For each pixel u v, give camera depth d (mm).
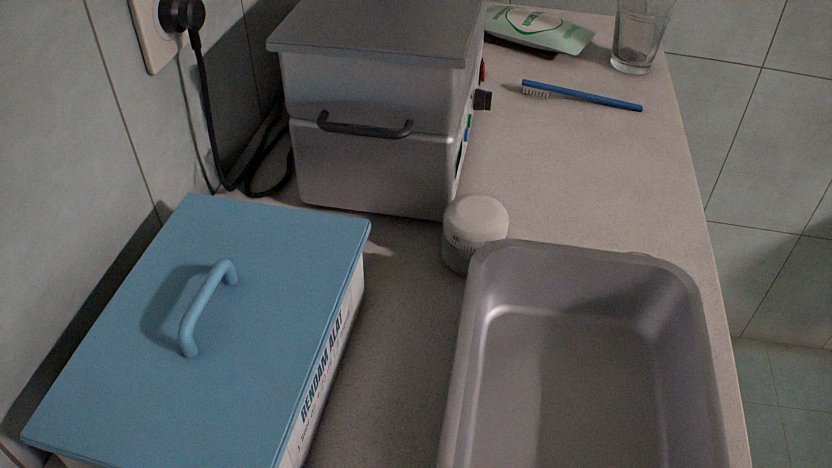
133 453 359
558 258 510
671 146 751
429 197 605
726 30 1056
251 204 529
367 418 477
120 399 386
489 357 516
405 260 603
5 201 376
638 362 512
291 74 535
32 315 415
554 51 895
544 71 883
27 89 380
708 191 1306
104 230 490
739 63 1093
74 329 466
